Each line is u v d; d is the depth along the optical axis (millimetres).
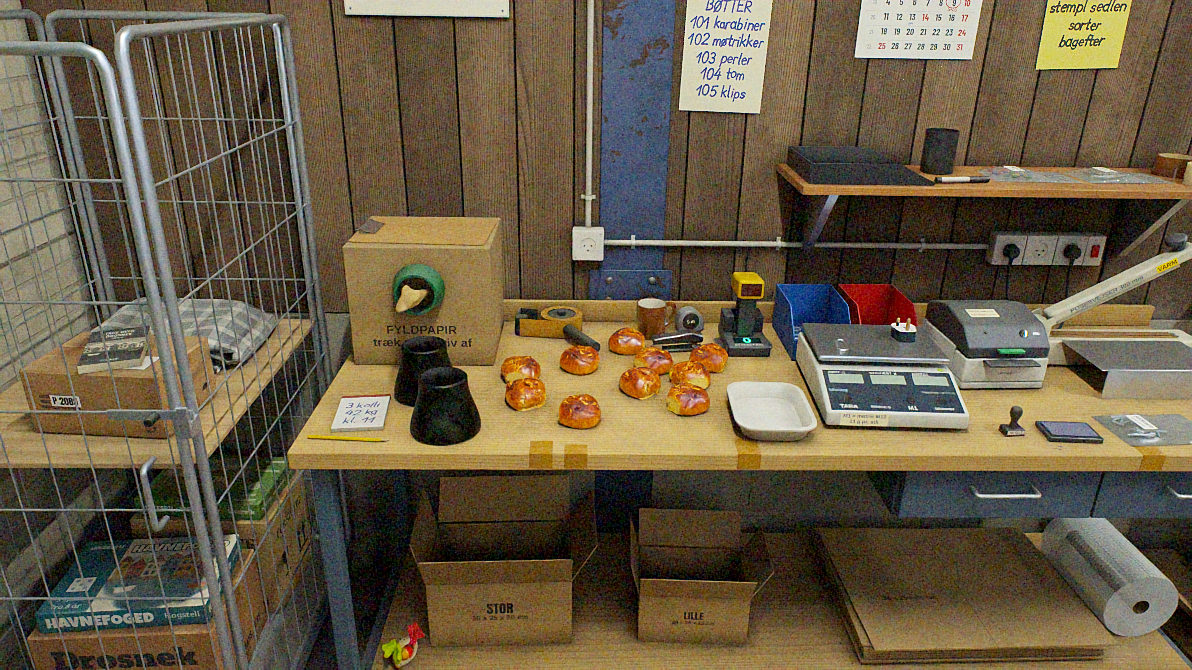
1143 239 2190
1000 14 2040
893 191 1921
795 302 2246
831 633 2156
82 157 2063
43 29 1944
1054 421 1767
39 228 2054
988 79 2100
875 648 2007
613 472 2524
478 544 2268
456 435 1651
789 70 2081
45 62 1967
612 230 2227
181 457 1499
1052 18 2042
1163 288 2334
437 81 2072
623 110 2105
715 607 2067
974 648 2019
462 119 2110
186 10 1995
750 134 2141
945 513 1744
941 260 2287
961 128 2147
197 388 1729
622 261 2262
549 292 2298
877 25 2040
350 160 2144
